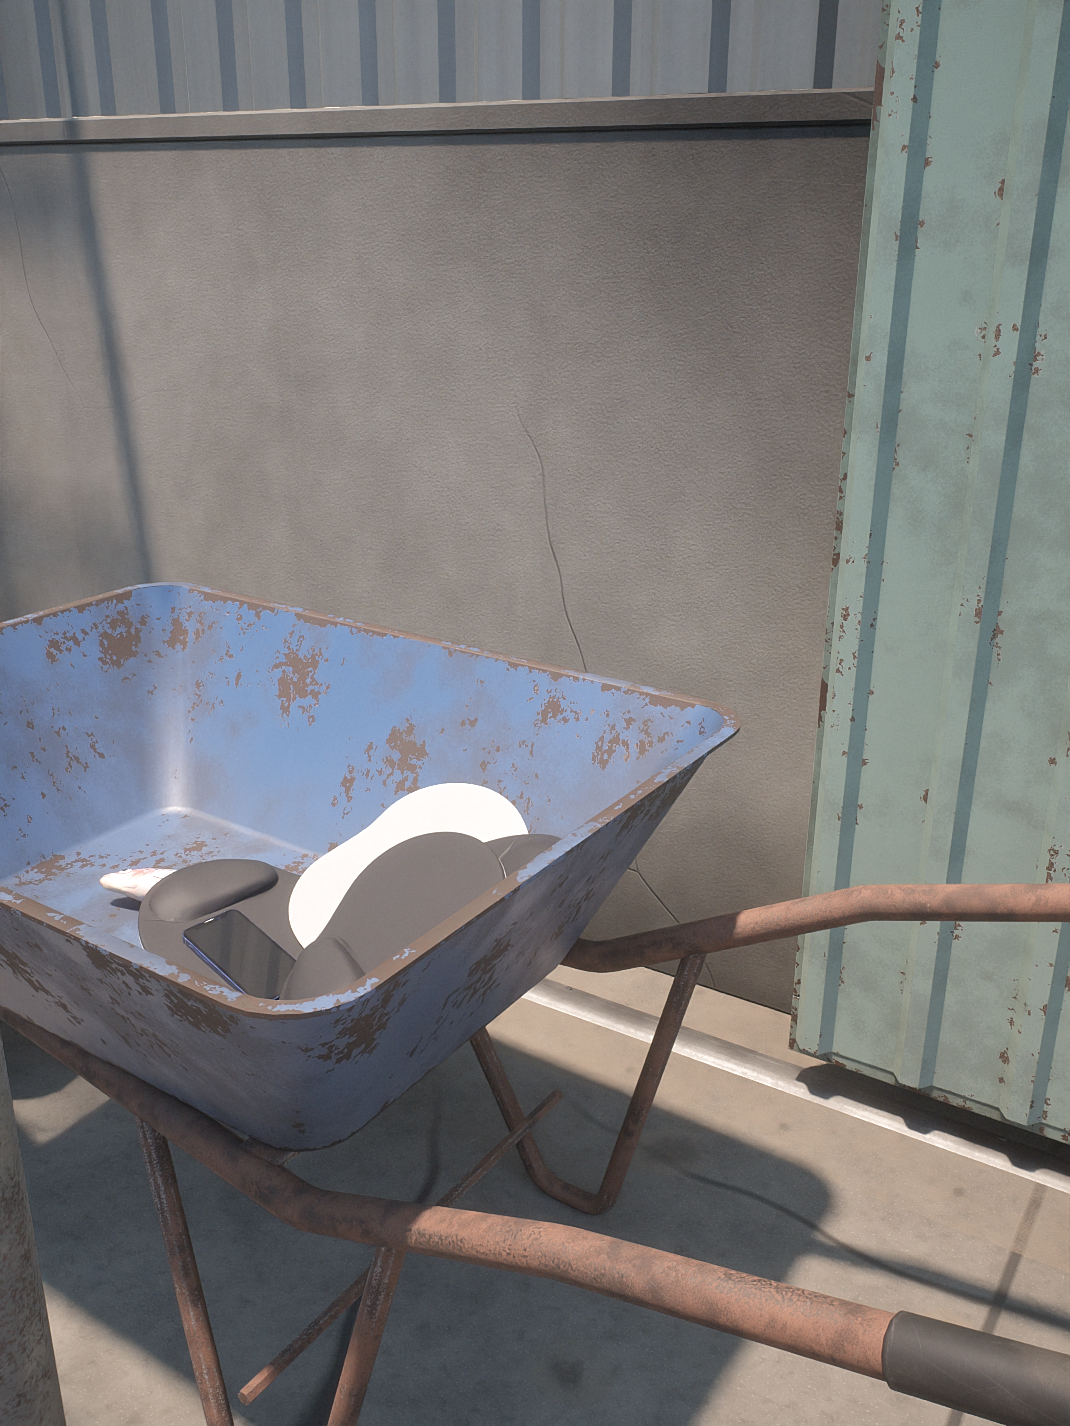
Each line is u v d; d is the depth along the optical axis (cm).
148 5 187.1
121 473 219.0
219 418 203.4
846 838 150.0
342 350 186.8
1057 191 119.4
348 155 176.3
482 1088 165.7
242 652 155.7
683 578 169.0
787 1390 123.9
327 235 182.1
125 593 159.6
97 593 231.7
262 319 192.9
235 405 200.8
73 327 214.4
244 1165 100.5
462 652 139.8
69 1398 122.6
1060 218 120.0
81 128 199.7
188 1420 120.5
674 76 150.4
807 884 155.7
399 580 194.2
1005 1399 58.5
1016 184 119.6
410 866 124.0
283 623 153.0
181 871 132.1
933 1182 150.3
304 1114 93.8
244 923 126.4
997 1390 58.7
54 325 216.6
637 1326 130.8
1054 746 135.0
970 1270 137.9
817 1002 158.0
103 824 150.9
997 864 142.2
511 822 132.2
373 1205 89.9
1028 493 128.8
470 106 164.2
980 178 122.5
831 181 144.3
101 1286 135.2
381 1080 98.7
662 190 154.7
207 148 188.6
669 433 163.8
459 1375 125.2
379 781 143.2
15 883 140.2
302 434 195.5
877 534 137.2
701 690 172.6
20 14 200.9
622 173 156.7
